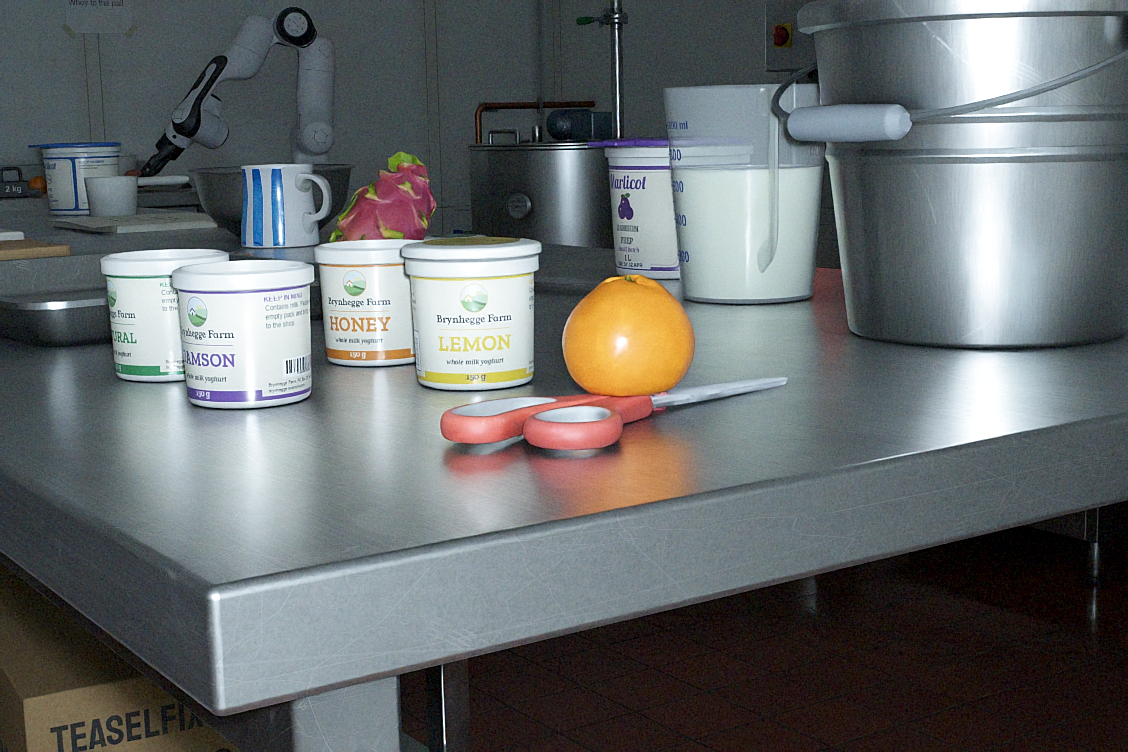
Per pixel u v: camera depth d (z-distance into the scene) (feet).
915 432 2.151
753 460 1.999
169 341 2.712
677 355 2.249
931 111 2.722
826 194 15.507
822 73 3.034
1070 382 2.518
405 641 1.621
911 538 2.028
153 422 2.357
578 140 16.841
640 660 9.675
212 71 15.074
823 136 2.878
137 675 5.146
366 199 4.643
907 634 10.040
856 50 2.886
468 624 1.662
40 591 2.511
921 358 2.801
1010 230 2.813
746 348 2.971
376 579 1.593
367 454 2.091
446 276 2.523
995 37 2.727
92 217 7.539
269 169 5.679
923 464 2.024
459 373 2.556
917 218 2.871
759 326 3.280
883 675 9.316
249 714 1.750
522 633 1.702
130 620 1.694
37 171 16.033
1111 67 2.761
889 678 9.264
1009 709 8.738
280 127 17.584
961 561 11.645
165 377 2.723
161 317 2.702
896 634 10.045
